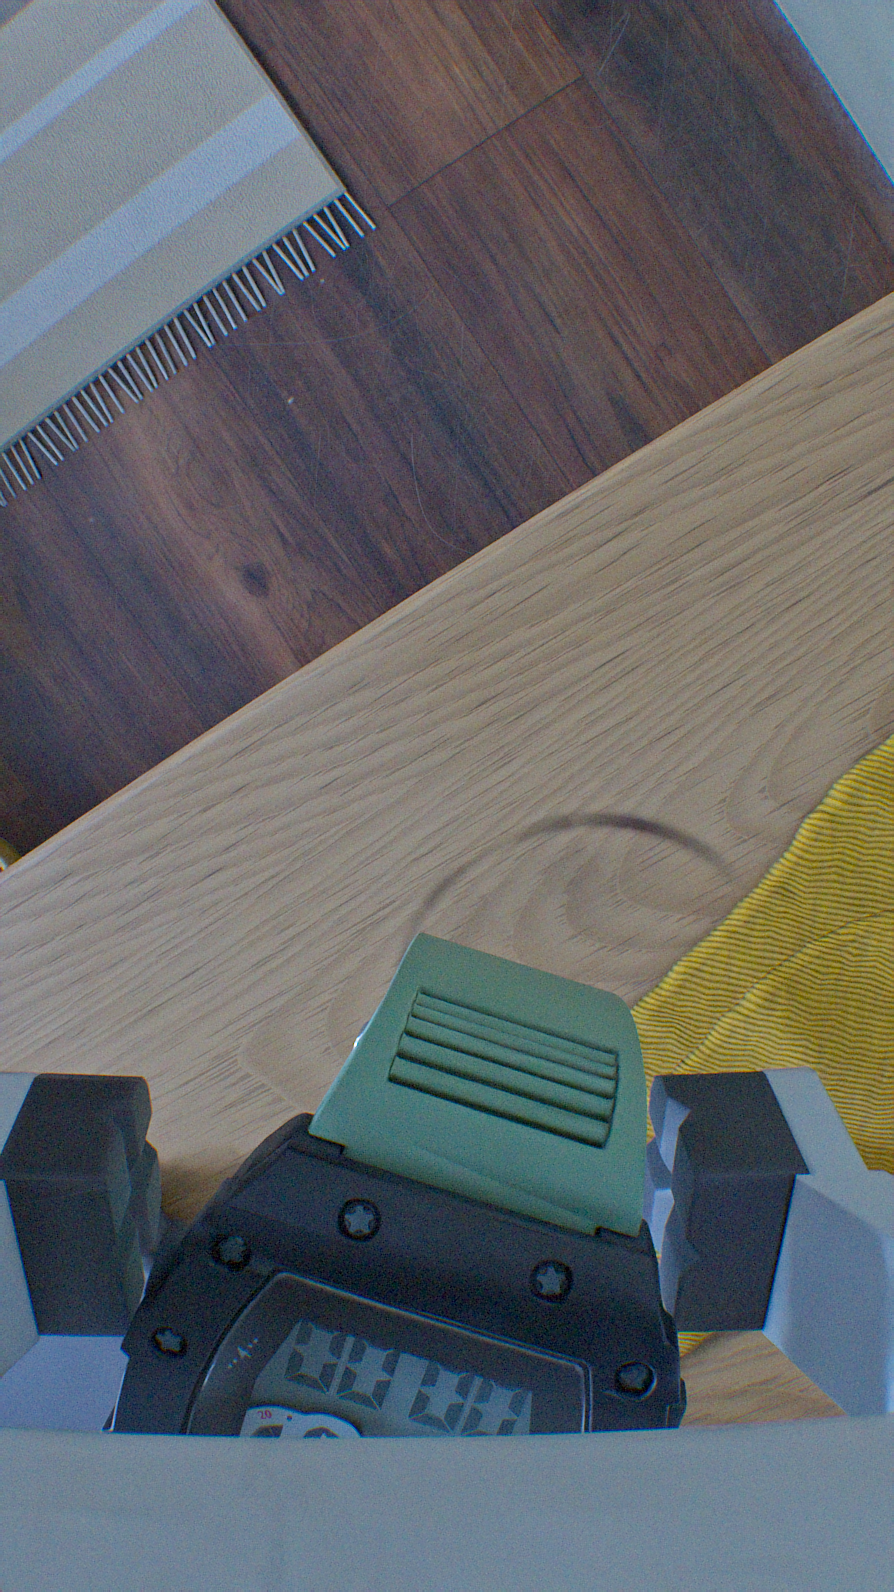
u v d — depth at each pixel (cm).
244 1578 5.1
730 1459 5.8
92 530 109.6
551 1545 5.3
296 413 104.5
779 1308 9.7
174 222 100.5
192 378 104.7
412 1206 8.7
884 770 32.4
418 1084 9.3
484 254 98.8
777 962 34.2
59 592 111.6
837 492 31.0
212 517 107.9
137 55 96.7
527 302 99.5
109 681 113.4
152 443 106.7
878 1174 9.2
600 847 34.5
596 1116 9.3
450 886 35.4
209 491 107.3
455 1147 9.1
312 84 96.4
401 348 101.8
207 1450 5.9
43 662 113.7
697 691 32.9
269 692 34.7
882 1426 6.0
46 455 108.2
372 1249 8.6
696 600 32.2
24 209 101.6
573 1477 5.8
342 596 108.4
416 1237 8.6
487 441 103.1
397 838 35.2
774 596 31.9
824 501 31.1
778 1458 5.8
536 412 101.9
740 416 30.8
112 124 98.7
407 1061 9.3
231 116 97.4
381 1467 5.8
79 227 101.5
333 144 97.7
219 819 35.7
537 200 97.0
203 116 97.7
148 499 108.2
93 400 106.3
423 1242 8.6
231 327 103.0
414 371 102.2
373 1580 5.2
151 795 35.8
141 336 103.6
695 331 98.4
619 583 32.4
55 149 99.8
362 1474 5.8
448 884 35.4
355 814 35.1
